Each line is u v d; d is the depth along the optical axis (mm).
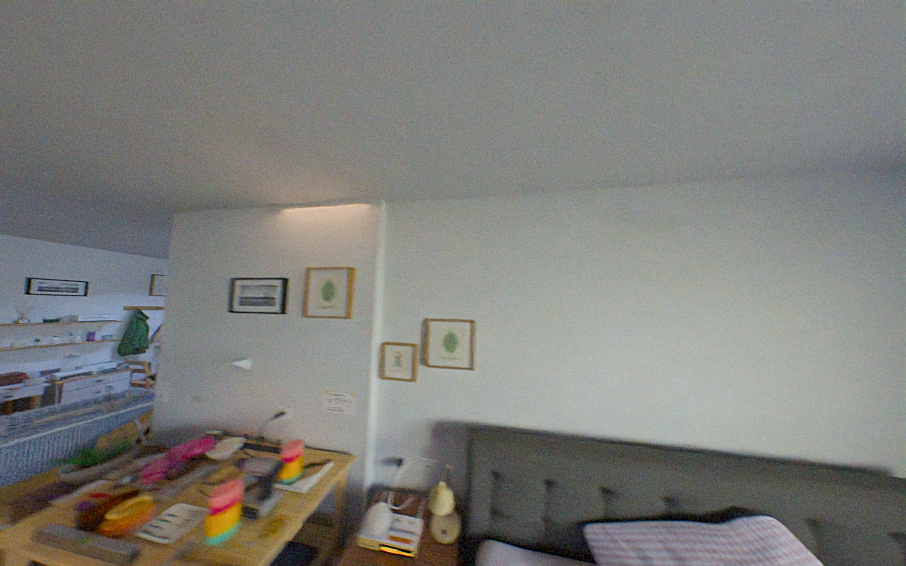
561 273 975
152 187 1030
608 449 802
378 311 1092
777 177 856
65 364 2118
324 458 977
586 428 920
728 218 876
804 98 545
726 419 838
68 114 634
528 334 984
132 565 568
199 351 1228
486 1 384
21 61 495
